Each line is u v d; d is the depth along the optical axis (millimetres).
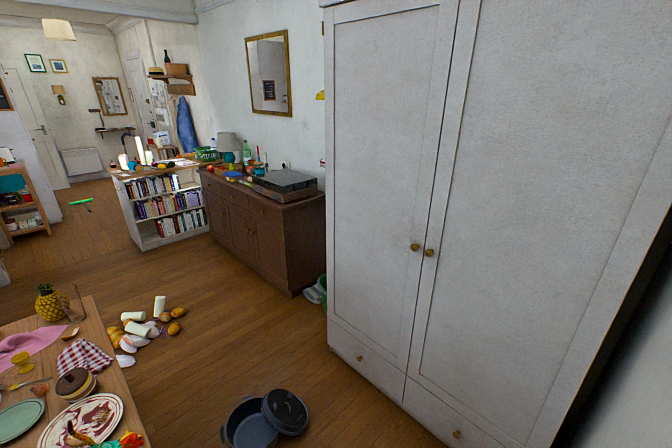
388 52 1118
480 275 1116
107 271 3002
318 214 2489
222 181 2797
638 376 776
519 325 1065
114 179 3277
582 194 830
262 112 2815
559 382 1016
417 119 1114
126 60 5443
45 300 1246
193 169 3590
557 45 777
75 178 5740
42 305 1243
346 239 1603
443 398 1424
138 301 2584
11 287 2767
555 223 896
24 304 2551
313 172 2565
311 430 1615
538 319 1013
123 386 1015
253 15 2526
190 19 3156
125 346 2069
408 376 1558
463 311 1214
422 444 1551
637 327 1065
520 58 840
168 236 3496
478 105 952
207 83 3467
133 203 3307
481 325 1174
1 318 2398
